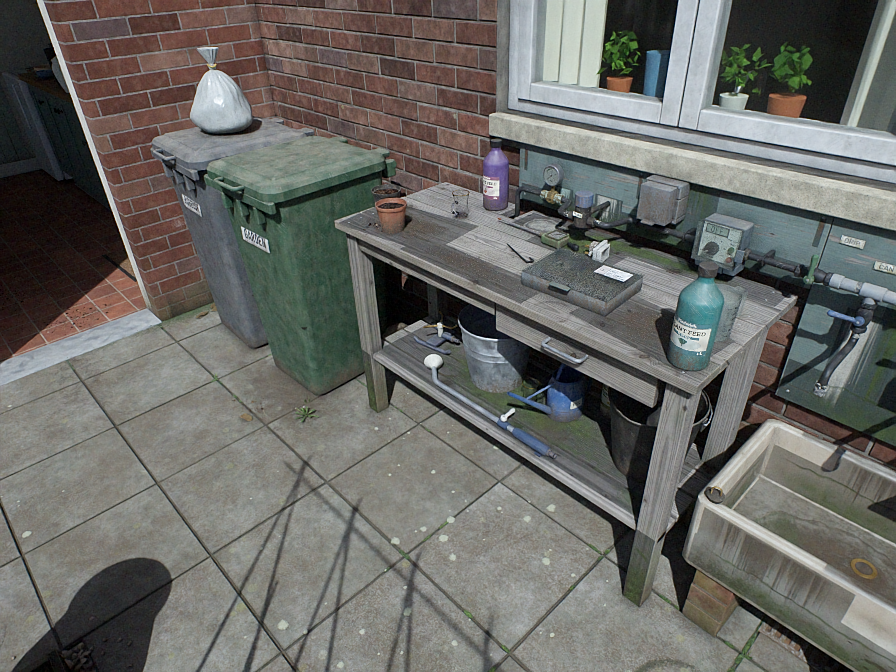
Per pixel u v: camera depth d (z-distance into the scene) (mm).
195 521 2092
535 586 1843
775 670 1612
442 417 2508
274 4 2823
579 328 1480
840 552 1586
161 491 2215
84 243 4128
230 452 2373
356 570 1910
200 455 2368
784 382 1706
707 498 1494
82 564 1958
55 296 3500
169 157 2450
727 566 1517
